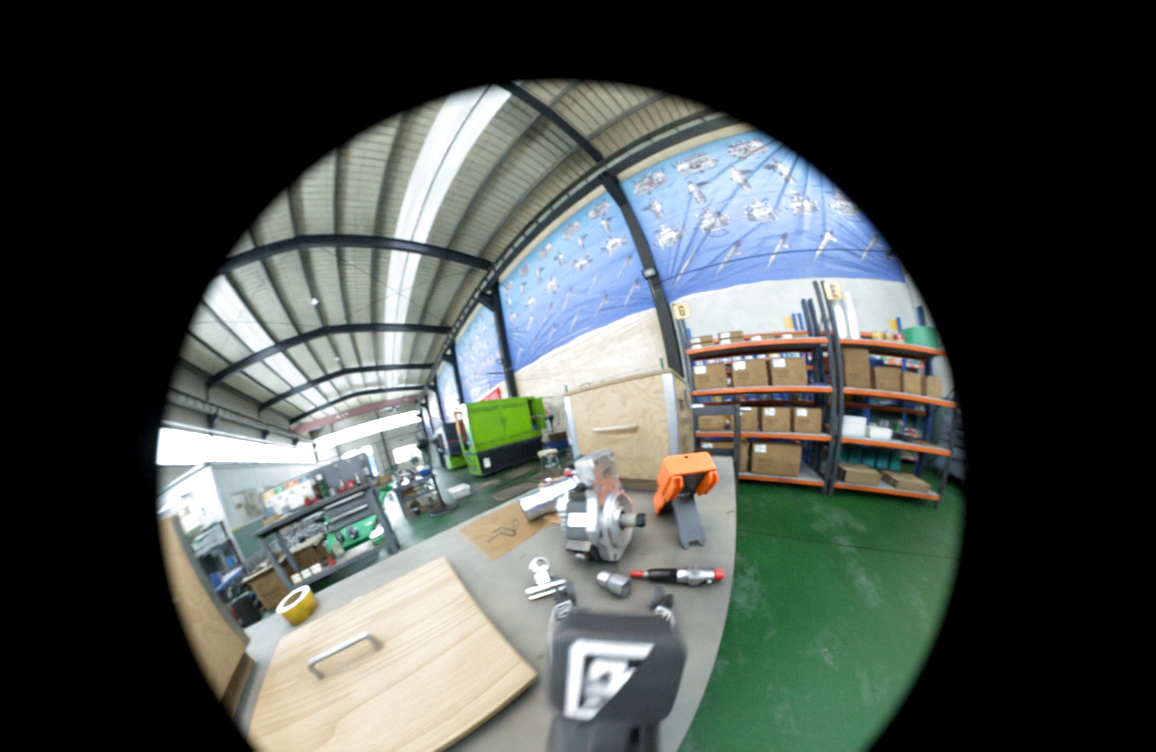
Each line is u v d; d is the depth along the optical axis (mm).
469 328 8321
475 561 407
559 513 391
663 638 54
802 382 905
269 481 3094
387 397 17944
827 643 242
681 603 219
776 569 677
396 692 114
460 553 446
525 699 140
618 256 2978
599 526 290
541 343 5679
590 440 641
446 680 141
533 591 284
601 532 296
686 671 135
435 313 7941
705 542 317
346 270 2649
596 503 290
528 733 105
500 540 482
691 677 127
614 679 53
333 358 7048
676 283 2615
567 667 58
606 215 2442
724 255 1677
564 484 551
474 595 305
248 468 1992
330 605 250
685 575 242
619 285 3382
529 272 4711
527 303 5332
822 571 498
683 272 2387
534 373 6438
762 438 2662
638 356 3971
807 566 579
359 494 1266
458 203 2269
